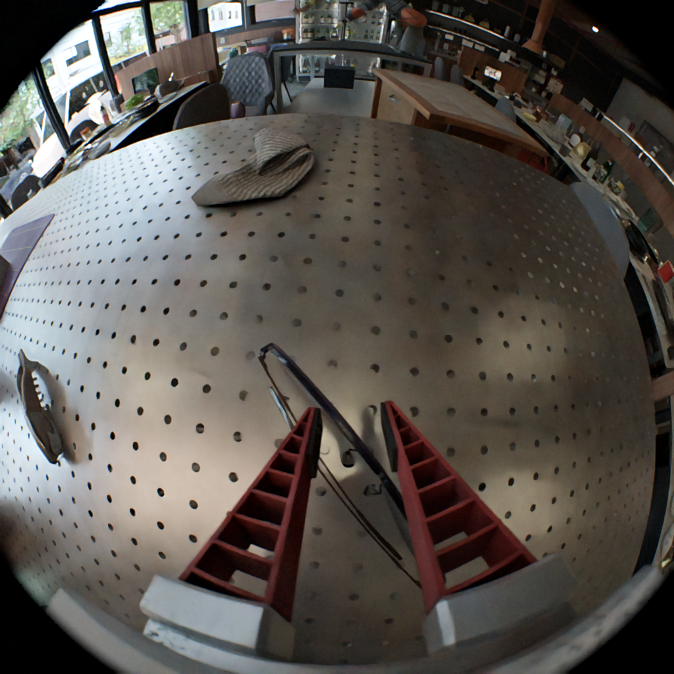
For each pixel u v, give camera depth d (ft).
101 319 0.513
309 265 0.601
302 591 0.325
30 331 0.465
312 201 0.693
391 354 0.528
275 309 0.551
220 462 0.422
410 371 0.551
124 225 0.652
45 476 0.302
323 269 0.598
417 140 0.928
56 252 0.611
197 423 0.446
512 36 4.470
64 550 0.214
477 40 5.454
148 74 2.523
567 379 0.526
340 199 0.703
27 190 1.836
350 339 0.535
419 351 0.534
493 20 3.964
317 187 0.722
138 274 0.572
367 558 0.365
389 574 0.349
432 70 7.582
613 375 0.539
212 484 0.402
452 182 0.799
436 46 6.516
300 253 0.614
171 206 0.682
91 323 0.505
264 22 5.936
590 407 0.495
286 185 0.696
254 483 0.203
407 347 0.536
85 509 0.309
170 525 0.351
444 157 0.882
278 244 0.622
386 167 0.796
